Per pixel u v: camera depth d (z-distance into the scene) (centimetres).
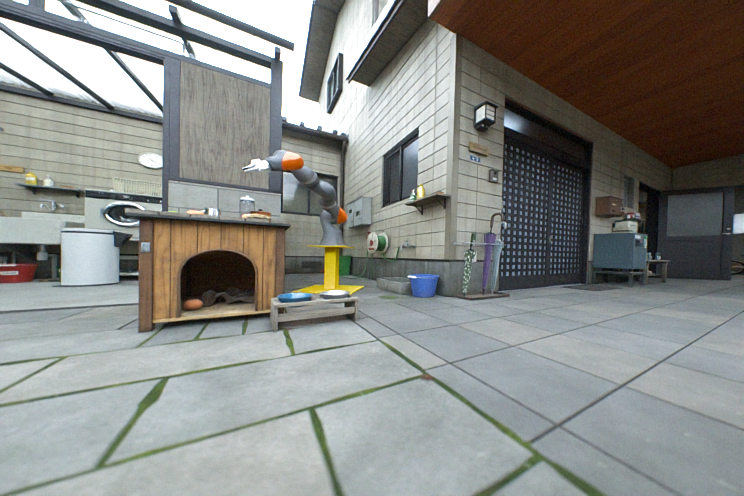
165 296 98.7
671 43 192.8
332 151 425.1
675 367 71.0
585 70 221.7
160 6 145.3
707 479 34.8
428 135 215.4
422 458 37.7
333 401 51.8
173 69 149.4
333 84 483.1
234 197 166.5
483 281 196.5
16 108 258.8
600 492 32.4
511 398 54.5
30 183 259.2
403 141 258.0
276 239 117.5
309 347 82.2
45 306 137.0
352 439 41.5
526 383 60.7
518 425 45.4
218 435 42.0
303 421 45.6
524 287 243.8
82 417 45.8
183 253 101.1
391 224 274.0
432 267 207.8
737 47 195.5
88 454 37.4
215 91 159.8
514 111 232.6
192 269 150.1
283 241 119.0
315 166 411.6
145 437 41.2
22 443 39.4
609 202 294.4
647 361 74.8
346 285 246.3
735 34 184.3
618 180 338.4
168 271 98.9
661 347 87.1
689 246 406.2
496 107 191.2
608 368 69.7
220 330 99.3
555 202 274.5
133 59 198.6
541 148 249.6
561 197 282.0
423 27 224.5
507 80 216.9
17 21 124.8
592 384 60.7
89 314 121.0
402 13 215.8
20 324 103.1
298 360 72.1
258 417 46.7
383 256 286.0
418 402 52.2
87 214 250.6
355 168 382.3
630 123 306.8
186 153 153.4
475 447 40.1
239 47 165.6
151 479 33.5
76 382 58.2
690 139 345.1
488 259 193.2
